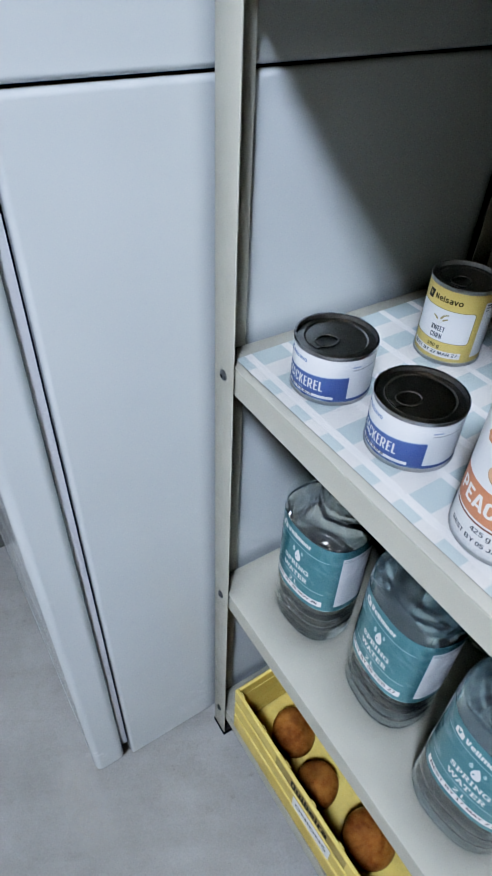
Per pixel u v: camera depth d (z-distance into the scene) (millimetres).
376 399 460
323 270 619
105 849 980
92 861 967
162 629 863
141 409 593
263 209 533
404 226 647
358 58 507
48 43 372
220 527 747
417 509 442
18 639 1250
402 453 462
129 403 579
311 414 520
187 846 987
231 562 836
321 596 700
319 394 526
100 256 474
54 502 603
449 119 592
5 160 397
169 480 679
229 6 389
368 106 531
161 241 496
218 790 1051
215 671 1015
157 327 545
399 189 611
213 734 1122
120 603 767
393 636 588
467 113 601
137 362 556
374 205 605
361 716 703
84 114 407
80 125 410
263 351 591
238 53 398
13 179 407
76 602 716
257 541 865
